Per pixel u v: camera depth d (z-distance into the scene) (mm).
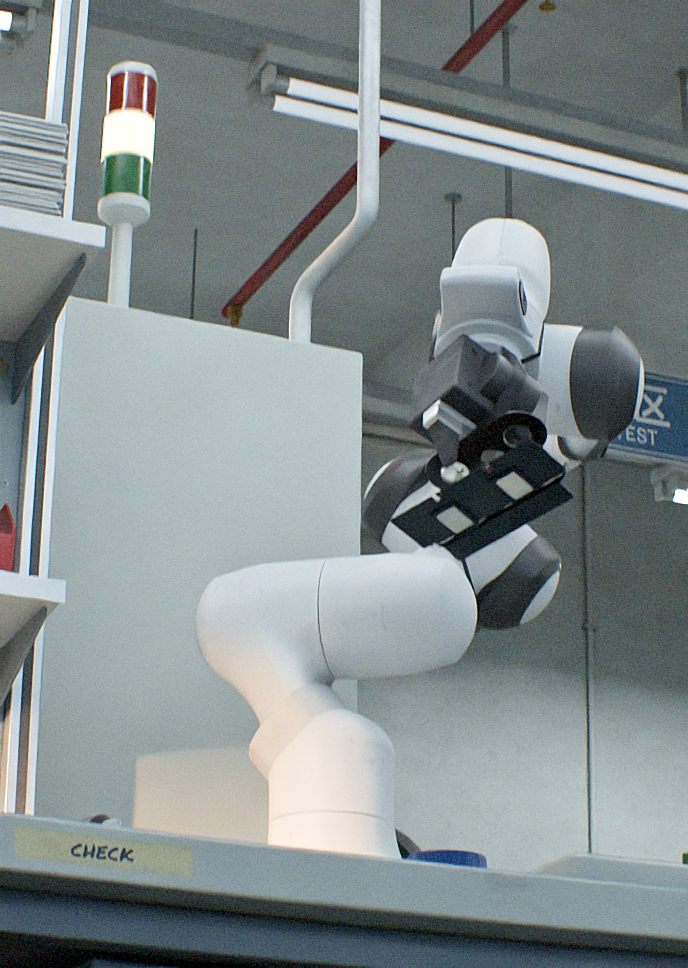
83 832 1496
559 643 7114
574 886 1626
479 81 4300
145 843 1510
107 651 2452
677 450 4938
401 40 5195
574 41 5185
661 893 1652
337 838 2039
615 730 7090
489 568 2405
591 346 2055
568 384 2050
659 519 7418
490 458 1902
